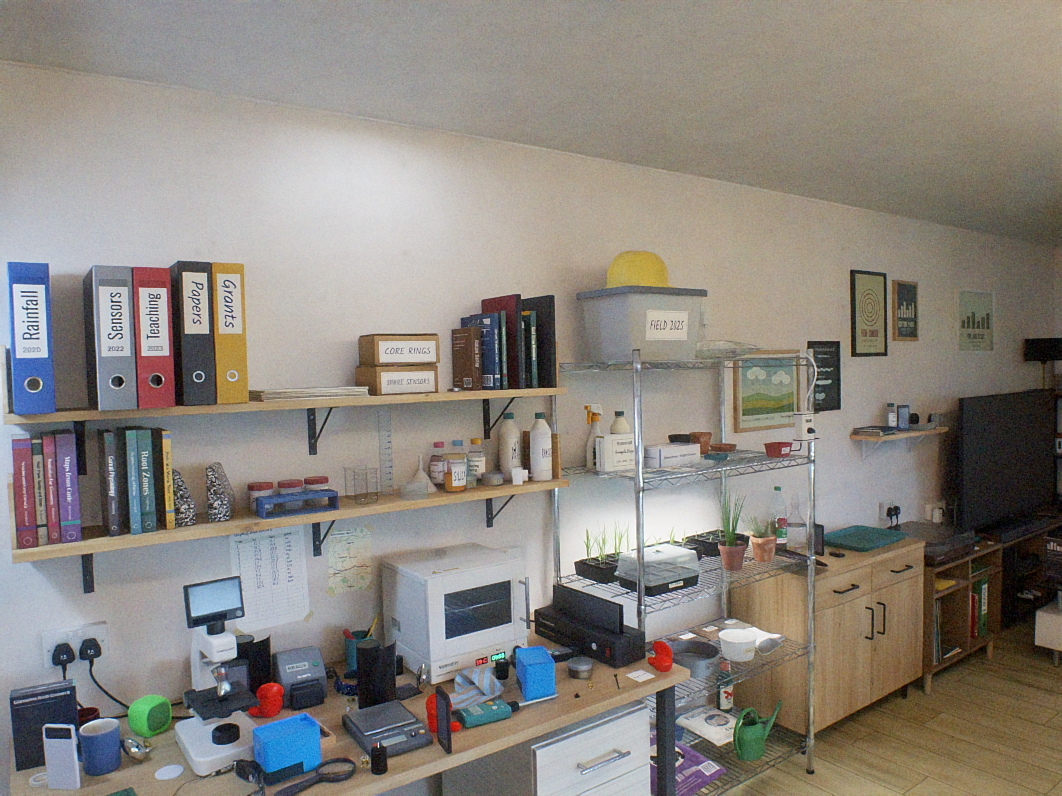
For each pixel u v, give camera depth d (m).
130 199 1.899
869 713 3.340
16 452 1.599
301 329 2.167
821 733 3.179
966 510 4.077
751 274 3.317
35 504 1.638
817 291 3.606
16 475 1.600
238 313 1.809
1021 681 3.583
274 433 2.127
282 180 2.125
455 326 2.460
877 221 3.909
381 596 2.326
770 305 3.398
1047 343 4.796
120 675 1.904
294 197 2.146
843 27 1.708
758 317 3.350
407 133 2.347
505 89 2.068
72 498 1.668
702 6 1.600
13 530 1.600
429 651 2.015
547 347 2.420
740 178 3.143
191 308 1.747
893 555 3.264
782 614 3.022
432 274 2.408
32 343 1.541
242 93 2.024
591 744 1.993
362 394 2.024
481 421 2.524
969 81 2.049
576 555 2.772
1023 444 4.505
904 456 4.107
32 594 1.788
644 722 2.105
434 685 2.033
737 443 3.282
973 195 3.529
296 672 1.936
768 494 3.415
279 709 1.867
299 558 2.174
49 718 1.620
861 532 3.616
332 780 1.546
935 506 4.258
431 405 2.415
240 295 1.811
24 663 1.779
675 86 2.074
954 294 4.406
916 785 2.742
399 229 2.338
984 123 2.426
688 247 3.083
